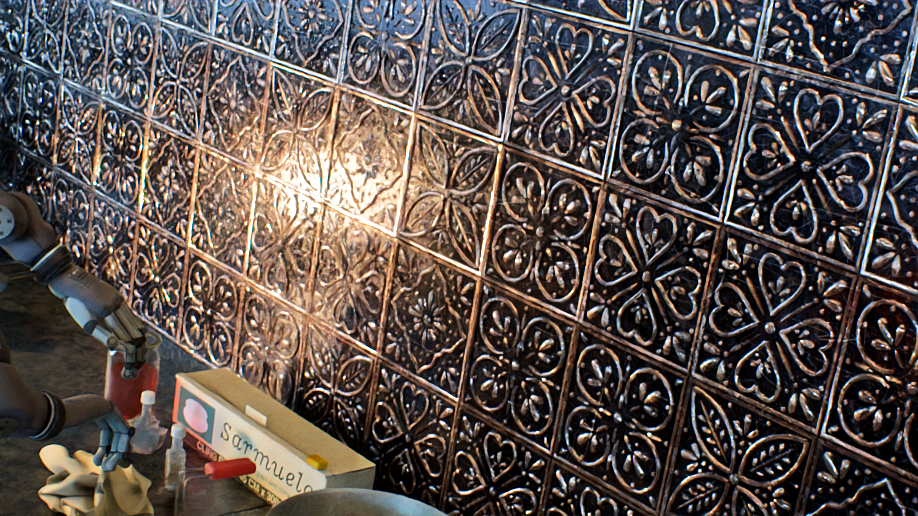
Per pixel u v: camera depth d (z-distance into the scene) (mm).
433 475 2217
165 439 2454
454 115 2131
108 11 2938
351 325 2360
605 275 1918
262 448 2282
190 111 2708
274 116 2493
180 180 2752
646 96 1843
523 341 2043
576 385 1973
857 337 1619
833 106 1627
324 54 2369
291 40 2438
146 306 2882
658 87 1824
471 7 2086
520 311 2048
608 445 1930
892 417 1594
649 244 1855
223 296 2660
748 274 1736
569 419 1984
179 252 2774
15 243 1888
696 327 1801
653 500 1877
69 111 3103
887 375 1595
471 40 2090
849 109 1611
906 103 1556
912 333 1567
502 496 2098
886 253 1586
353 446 2376
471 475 2153
